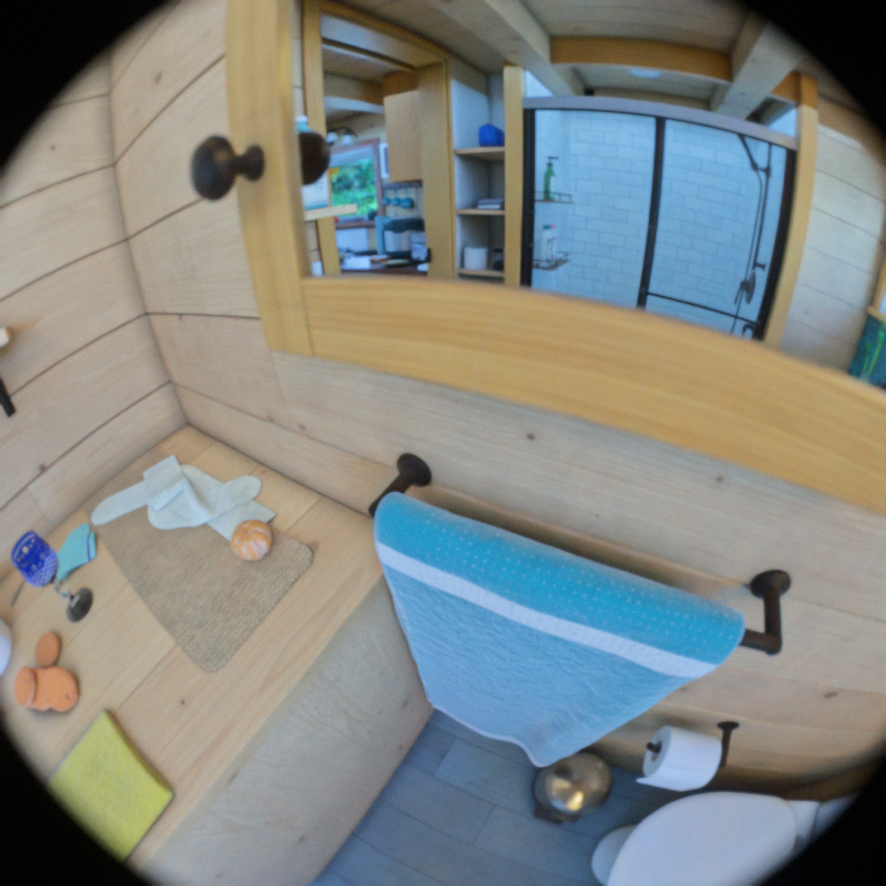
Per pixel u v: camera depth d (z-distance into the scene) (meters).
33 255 0.305
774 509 0.225
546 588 0.273
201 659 0.327
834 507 0.192
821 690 0.281
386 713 0.632
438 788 0.809
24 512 0.394
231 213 0.318
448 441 0.358
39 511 0.427
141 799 0.171
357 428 0.417
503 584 0.289
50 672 0.229
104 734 0.213
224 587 0.410
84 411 0.500
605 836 0.625
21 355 0.346
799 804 0.329
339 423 0.429
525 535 0.383
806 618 0.251
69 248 0.368
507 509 0.377
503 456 0.336
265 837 0.318
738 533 0.254
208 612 0.379
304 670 0.338
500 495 0.366
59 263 0.361
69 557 0.405
